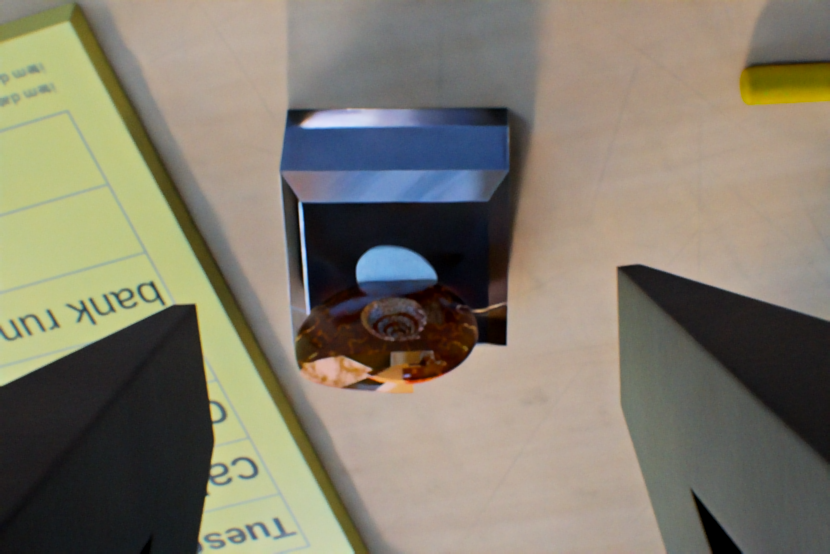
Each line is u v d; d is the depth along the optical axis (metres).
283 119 0.426
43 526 0.085
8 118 0.417
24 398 0.099
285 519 0.494
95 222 0.434
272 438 0.476
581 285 0.455
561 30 0.411
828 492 0.079
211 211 0.443
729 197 0.438
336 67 0.417
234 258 0.452
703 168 0.433
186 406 0.115
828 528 0.080
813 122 0.425
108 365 0.105
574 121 0.425
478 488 0.499
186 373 0.115
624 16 0.408
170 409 0.111
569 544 0.512
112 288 0.446
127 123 0.419
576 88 0.420
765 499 0.089
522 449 0.490
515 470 0.494
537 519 0.506
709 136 0.427
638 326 0.114
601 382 0.475
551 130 0.427
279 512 0.493
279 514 0.493
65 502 0.089
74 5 0.407
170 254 0.440
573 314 0.461
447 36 0.412
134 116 0.424
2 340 0.457
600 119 0.425
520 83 0.419
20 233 0.437
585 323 0.463
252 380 0.464
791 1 0.405
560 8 0.407
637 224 0.443
